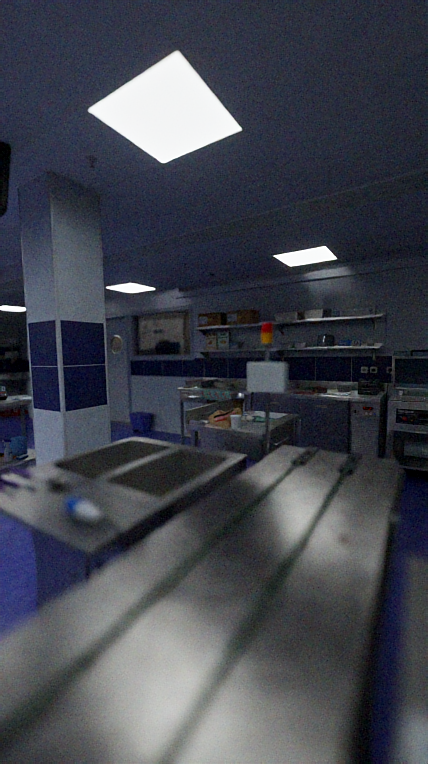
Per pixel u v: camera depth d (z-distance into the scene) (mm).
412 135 1920
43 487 1269
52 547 1437
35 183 2301
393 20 1246
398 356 3492
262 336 1660
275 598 675
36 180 2291
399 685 1376
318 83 1533
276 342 4679
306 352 4459
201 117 1732
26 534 2601
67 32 1268
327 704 471
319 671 519
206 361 5353
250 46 1341
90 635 594
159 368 5916
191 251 3541
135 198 2629
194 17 1221
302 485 1239
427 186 2269
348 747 444
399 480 1345
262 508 1063
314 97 1615
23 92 1552
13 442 3982
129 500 1143
